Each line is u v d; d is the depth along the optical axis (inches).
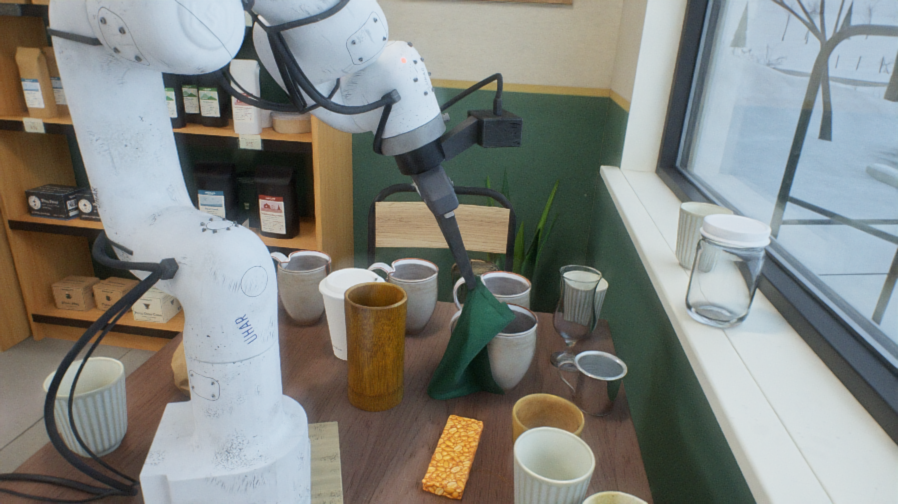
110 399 23.59
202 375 18.85
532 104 76.45
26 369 79.83
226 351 18.44
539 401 26.07
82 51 16.79
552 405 26.05
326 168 72.41
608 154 70.13
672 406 34.00
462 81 76.76
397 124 22.88
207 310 17.74
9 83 77.83
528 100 76.34
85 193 80.11
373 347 26.84
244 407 19.43
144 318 84.42
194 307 17.82
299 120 73.63
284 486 20.63
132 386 29.32
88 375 25.10
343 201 80.70
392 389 28.16
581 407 28.95
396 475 24.28
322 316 37.00
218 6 14.85
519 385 30.98
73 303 86.16
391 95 21.88
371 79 22.17
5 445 65.65
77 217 81.99
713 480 26.56
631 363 46.10
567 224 81.73
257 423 19.96
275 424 20.75
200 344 18.33
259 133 73.15
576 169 78.69
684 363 32.53
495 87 76.39
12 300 84.33
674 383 34.05
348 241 84.99
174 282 18.05
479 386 30.30
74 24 16.02
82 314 85.71
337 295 30.49
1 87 76.71
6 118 75.09
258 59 79.44
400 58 22.01
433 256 86.77
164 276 17.64
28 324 87.56
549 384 31.20
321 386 30.07
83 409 22.94
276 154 84.16
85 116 18.04
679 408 32.64
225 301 17.71
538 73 74.91
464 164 80.85
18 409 71.68
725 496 25.02
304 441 21.47
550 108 76.28
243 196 79.67
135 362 82.68
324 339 34.63
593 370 30.07
